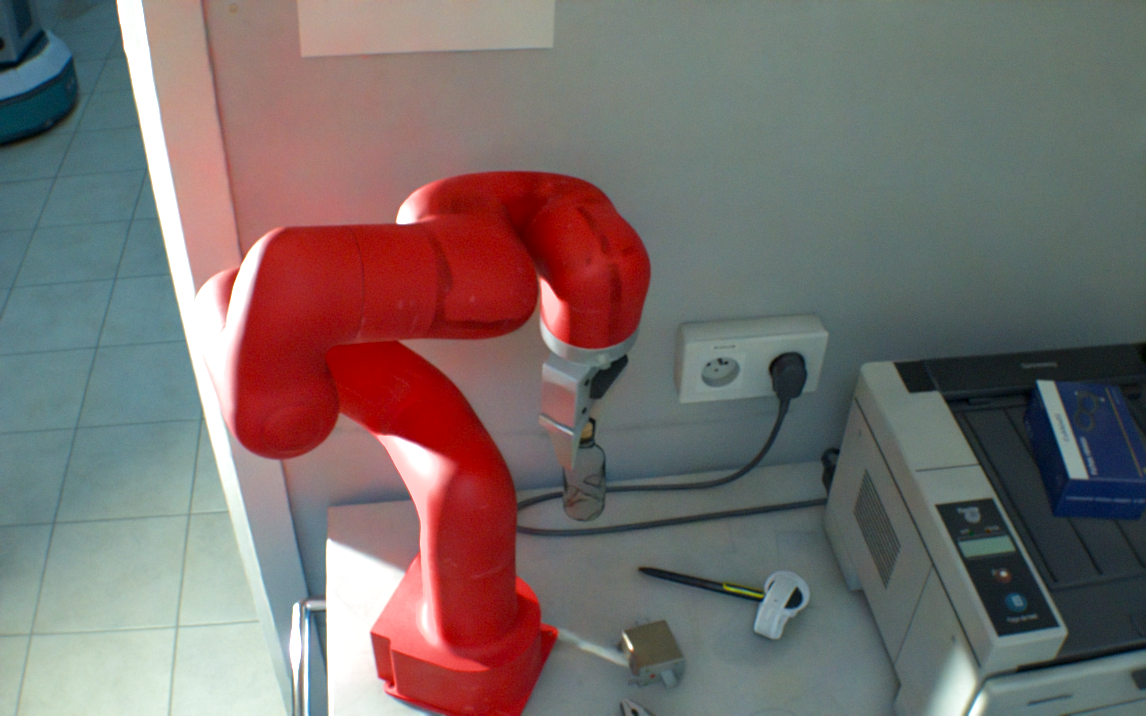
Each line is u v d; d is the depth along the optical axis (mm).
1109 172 1135
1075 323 1267
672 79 991
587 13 938
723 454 1303
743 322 1170
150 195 3306
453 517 876
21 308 2856
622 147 1026
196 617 2119
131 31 1021
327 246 703
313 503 1246
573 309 813
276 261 688
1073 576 910
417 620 1011
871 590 1076
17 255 3046
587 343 845
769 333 1158
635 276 807
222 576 2202
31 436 2483
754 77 1002
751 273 1143
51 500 2332
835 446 1327
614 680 1056
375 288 712
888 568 1030
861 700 1044
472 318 756
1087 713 885
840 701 1043
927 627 947
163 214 1152
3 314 2833
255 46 905
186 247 1001
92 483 2379
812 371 1187
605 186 1050
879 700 1044
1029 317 1248
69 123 3663
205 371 1290
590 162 1031
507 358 1160
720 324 1166
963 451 990
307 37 906
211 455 2466
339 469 1220
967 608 868
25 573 2171
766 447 1224
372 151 987
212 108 921
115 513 2316
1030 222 1160
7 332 2775
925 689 954
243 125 948
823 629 1109
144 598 2146
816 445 1320
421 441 905
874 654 1086
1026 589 866
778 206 1096
